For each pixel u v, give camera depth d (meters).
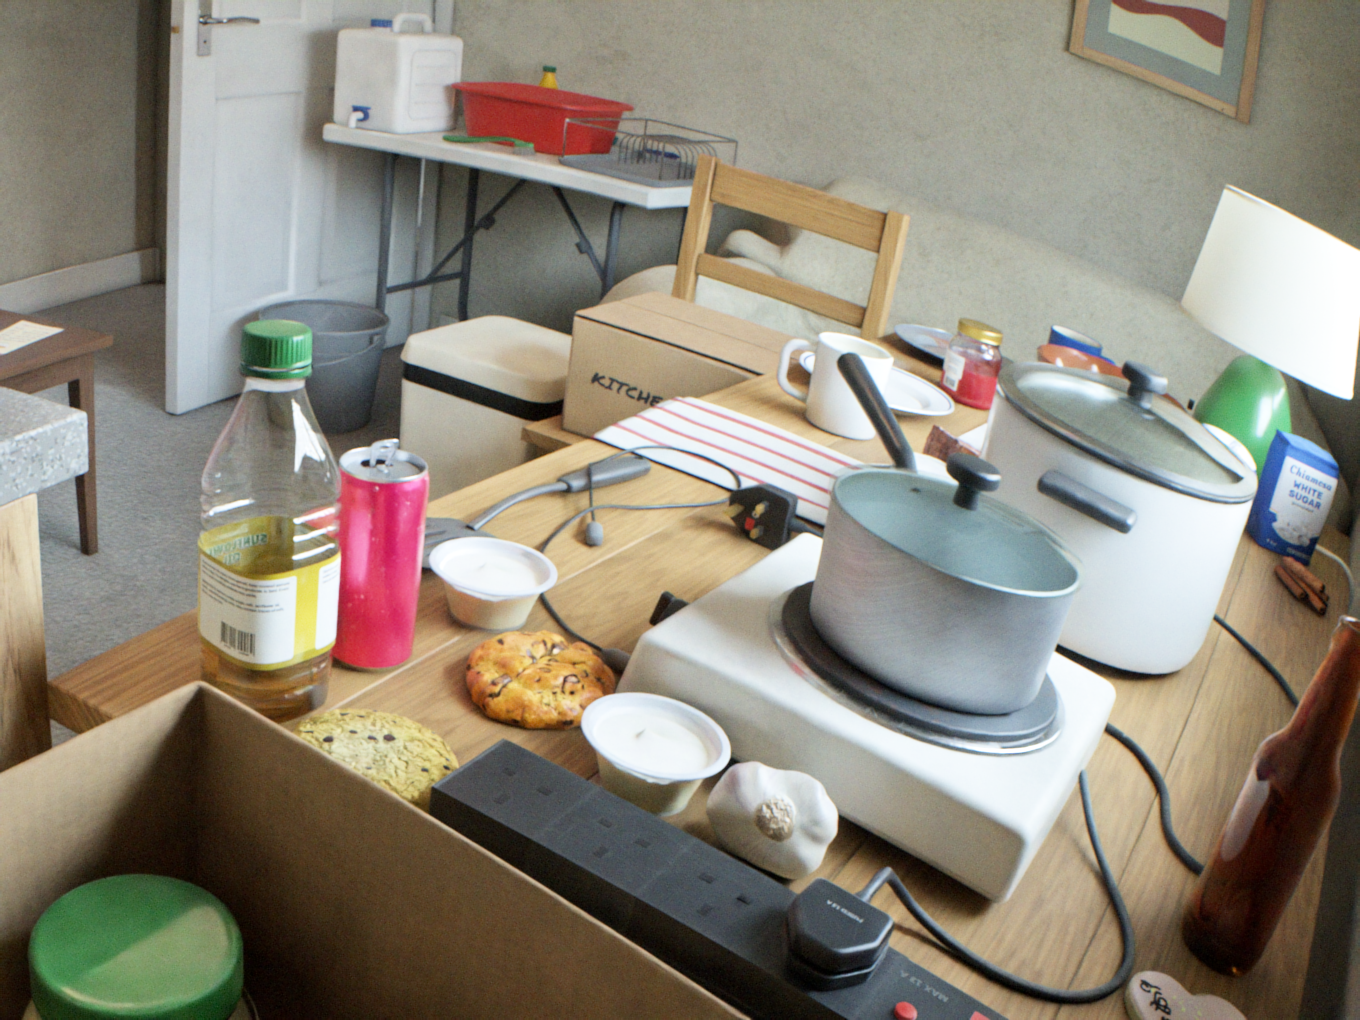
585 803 0.700
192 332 2.966
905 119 2.305
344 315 3.049
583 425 1.929
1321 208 1.737
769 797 0.687
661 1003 0.393
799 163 2.550
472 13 2.810
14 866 0.463
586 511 1.017
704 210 1.914
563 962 0.415
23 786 0.446
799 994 0.610
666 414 1.211
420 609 0.899
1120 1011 0.655
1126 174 2.028
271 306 2.987
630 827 0.688
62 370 2.224
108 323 3.683
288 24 2.577
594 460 1.121
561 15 2.668
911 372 1.487
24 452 0.719
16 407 0.743
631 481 1.093
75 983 0.439
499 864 0.416
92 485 2.441
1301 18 1.476
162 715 0.476
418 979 0.472
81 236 3.750
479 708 0.814
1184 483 0.795
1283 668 1.006
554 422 1.982
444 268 3.377
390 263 3.353
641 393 1.833
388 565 0.781
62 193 3.593
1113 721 0.880
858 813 0.728
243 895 0.525
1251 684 0.968
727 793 0.693
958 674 0.694
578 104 2.437
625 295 2.227
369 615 0.805
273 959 0.532
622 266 3.033
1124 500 0.824
